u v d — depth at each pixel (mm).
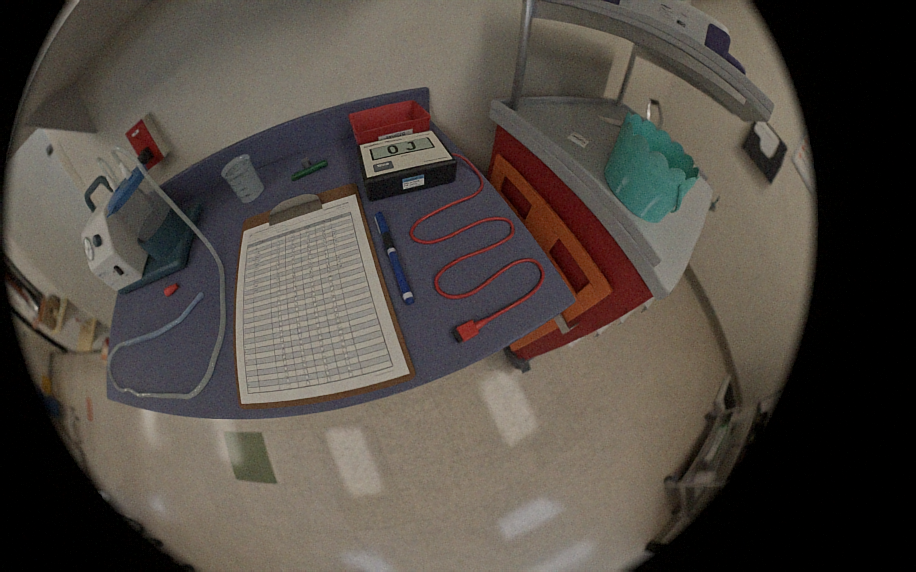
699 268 826
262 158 457
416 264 298
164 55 195
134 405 114
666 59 269
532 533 291
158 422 522
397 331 242
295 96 409
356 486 580
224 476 463
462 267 291
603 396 707
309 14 293
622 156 278
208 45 242
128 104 198
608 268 334
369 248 312
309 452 678
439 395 871
